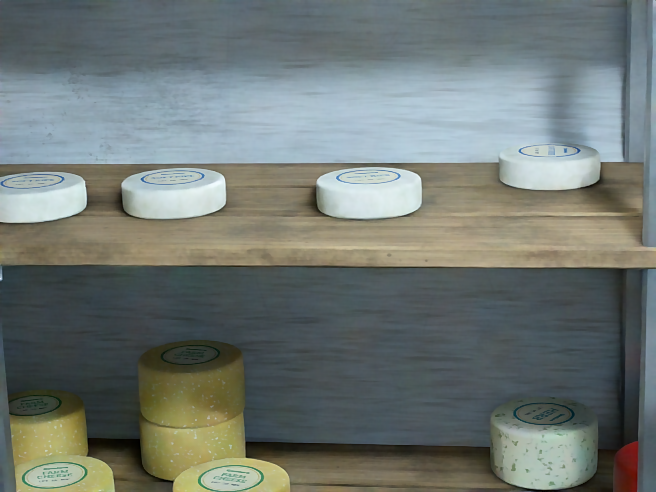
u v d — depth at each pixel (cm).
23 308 198.1
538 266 145.6
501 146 184.0
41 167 187.2
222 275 193.2
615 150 182.3
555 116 182.2
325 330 193.3
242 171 181.2
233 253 149.4
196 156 189.5
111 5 185.9
